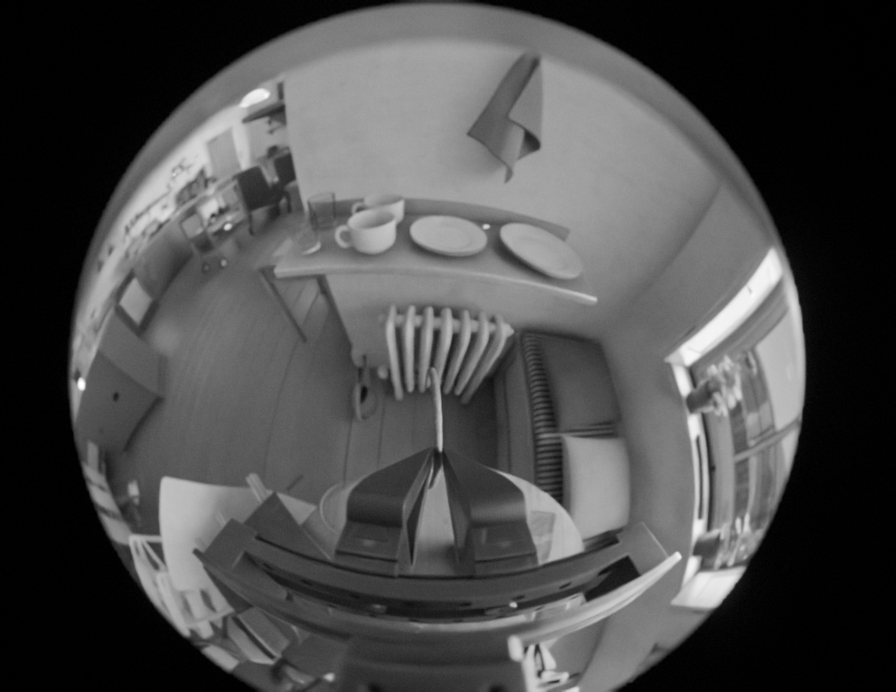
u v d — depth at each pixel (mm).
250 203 1886
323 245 400
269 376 1168
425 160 358
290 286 1529
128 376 487
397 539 53
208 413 982
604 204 375
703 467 289
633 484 589
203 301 1417
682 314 436
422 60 119
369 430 1101
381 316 682
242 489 442
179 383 1017
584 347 745
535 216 466
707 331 298
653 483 489
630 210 357
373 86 173
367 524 58
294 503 535
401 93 199
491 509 59
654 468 507
